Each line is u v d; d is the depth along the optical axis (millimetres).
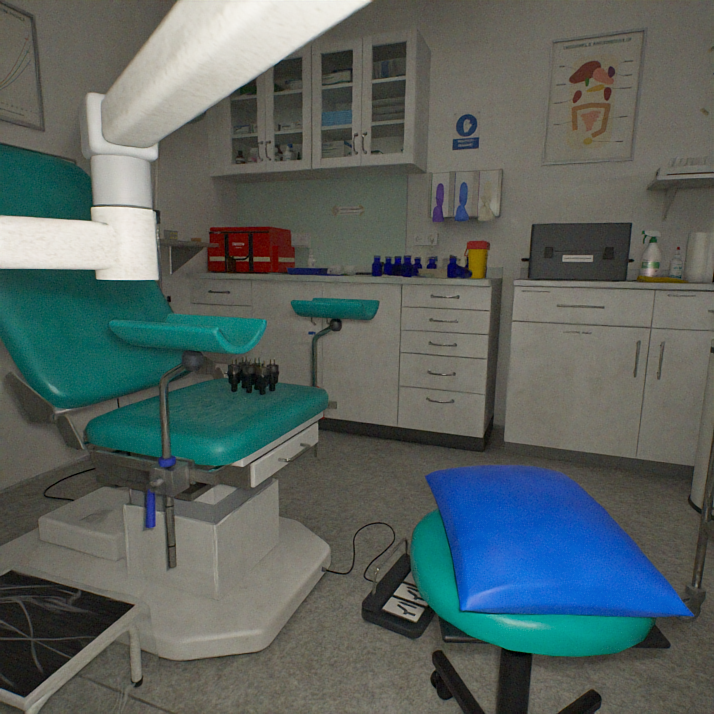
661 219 2581
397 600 1375
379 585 1436
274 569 1444
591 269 2323
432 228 3007
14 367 2105
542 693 1140
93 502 1657
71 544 1514
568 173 2702
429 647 1274
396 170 2892
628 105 2551
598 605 610
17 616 1074
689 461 2277
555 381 2432
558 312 2379
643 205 2600
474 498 771
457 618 674
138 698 1111
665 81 2486
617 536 680
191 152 3004
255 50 217
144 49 280
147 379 1492
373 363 2709
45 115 2148
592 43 2566
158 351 1585
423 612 1359
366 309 1607
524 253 2843
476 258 2568
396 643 1286
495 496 761
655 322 2240
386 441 2785
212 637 1183
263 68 237
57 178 1627
